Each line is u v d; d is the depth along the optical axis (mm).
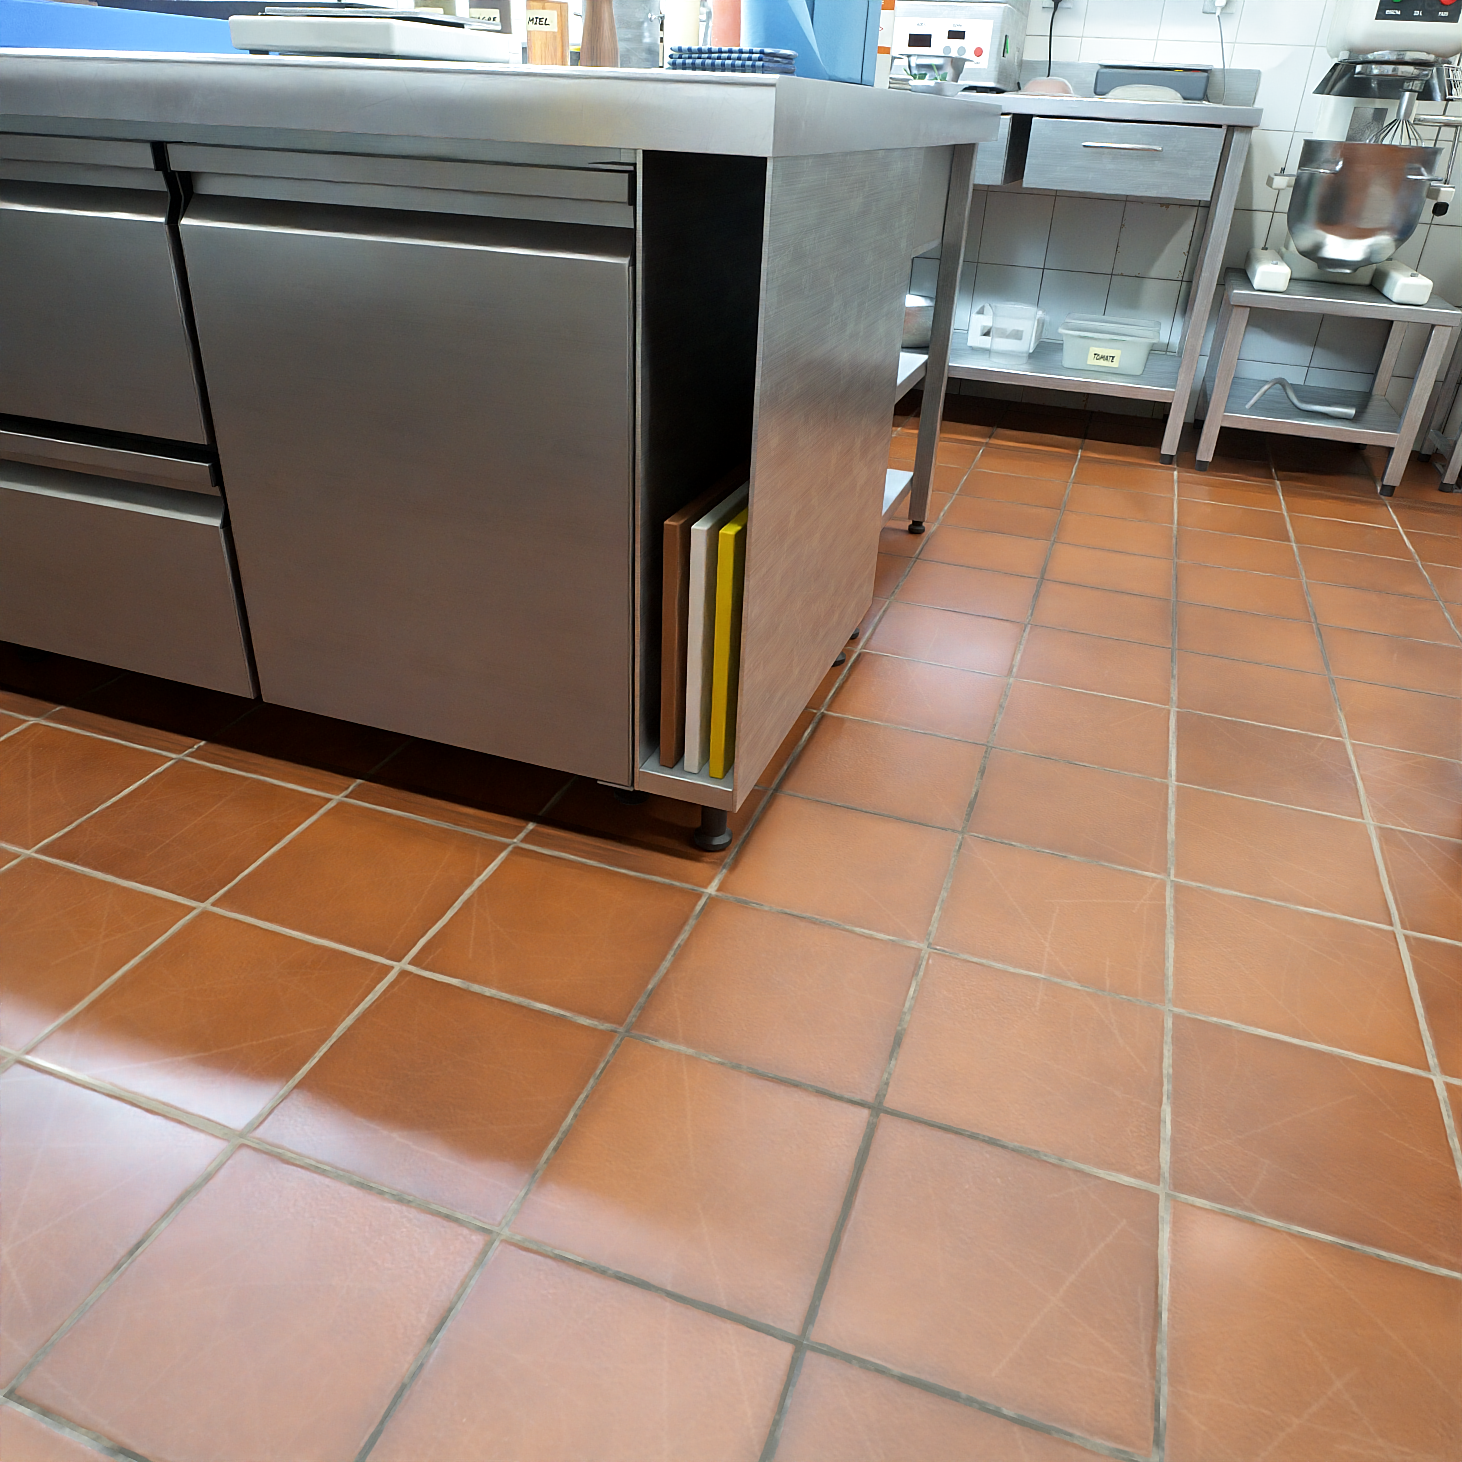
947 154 2057
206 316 1229
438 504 1239
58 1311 833
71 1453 746
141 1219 904
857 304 1355
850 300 1319
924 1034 1127
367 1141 983
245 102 1087
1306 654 1989
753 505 1119
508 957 1200
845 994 1173
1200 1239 932
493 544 1239
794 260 1081
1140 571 2320
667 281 1110
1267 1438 791
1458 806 1558
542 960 1199
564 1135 998
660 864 1359
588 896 1298
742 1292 873
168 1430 763
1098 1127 1032
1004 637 1994
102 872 1296
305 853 1346
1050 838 1444
